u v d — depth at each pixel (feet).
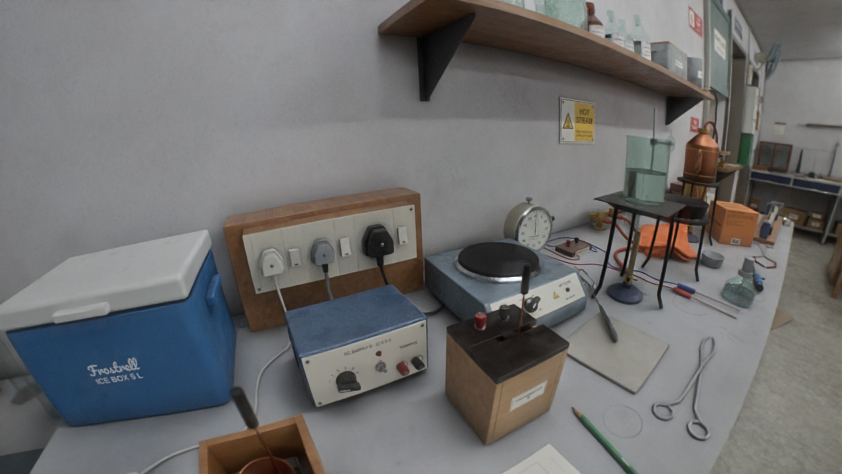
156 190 1.550
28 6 0.877
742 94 6.717
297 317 1.336
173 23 1.310
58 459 0.724
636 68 2.365
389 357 1.278
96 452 0.804
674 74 2.461
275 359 1.524
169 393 1.053
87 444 0.825
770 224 2.234
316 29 1.697
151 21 1.245
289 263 1.616
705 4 3.958
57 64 1.054
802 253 6.608
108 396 0.930
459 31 1.613
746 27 5.936
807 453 1.889
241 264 1.624
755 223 2.191
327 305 1.431
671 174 4.430
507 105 2.465
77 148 1.244
